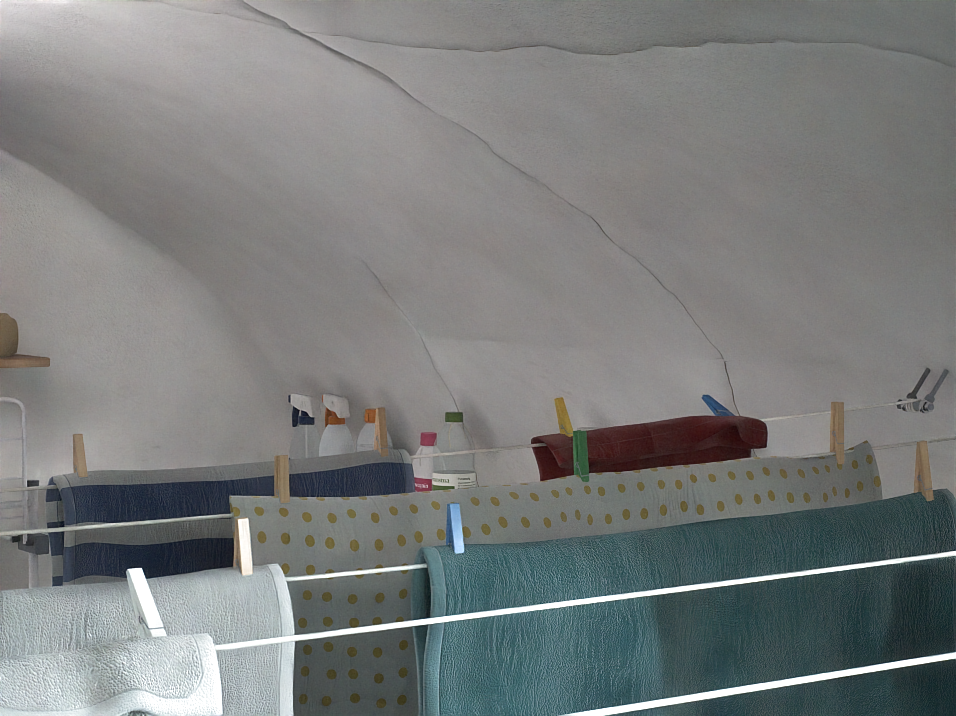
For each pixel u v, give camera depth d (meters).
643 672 2.073
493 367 4.230
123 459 4.835
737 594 2.151
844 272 3.145
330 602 2.288
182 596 1.842
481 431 4.424
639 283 3.573
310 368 4.846
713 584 1.730
